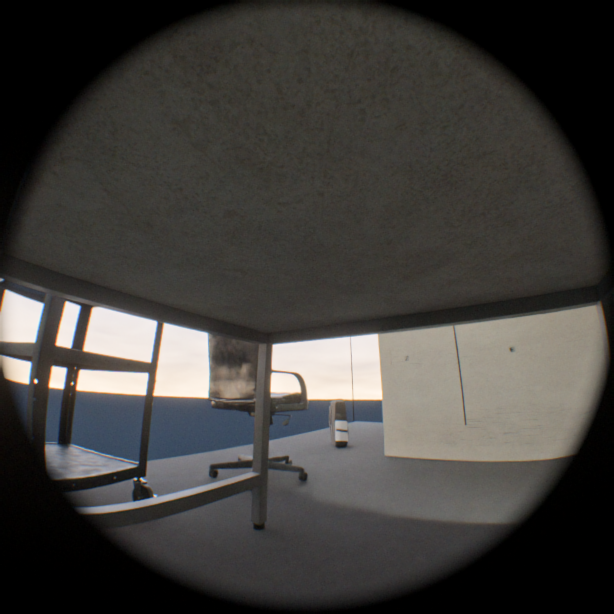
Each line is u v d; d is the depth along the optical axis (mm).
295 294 736
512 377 1936
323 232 447
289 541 908
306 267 575
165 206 381
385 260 541
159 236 458
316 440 3091
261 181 337
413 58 192
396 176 325
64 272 595
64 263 549
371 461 2111
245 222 422
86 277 627
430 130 260
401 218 408
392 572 688
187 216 406
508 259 521
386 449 2300
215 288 698
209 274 614
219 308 869
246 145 284
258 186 346
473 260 532
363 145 283
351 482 1604
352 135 271
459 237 453
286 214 402
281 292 722
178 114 244
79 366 1439
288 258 536
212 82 215
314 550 847
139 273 607
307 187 348
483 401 2004
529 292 700
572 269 550
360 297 755
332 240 471
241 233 452
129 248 496
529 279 614
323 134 271
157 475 1571
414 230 438
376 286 675
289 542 901
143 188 342
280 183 341
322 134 271
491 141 264
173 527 942
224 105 238
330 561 776
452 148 279
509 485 1305
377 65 201
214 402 1811
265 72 209
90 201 360
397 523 1033
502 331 2061
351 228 436
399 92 223
